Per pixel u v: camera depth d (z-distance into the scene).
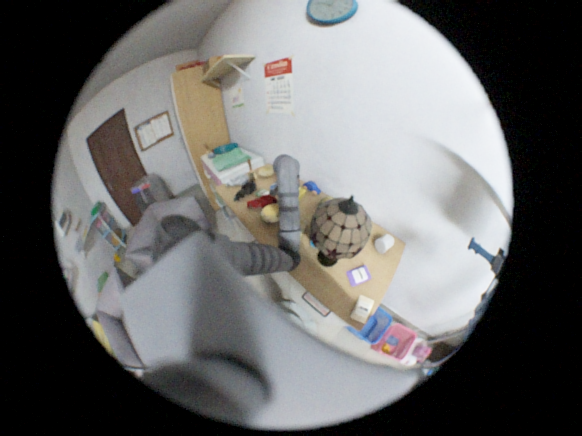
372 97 0.389
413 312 0.564
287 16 0.288
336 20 0.194
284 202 0.473
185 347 0.051
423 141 0.316
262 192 0.889
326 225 0.354
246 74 0.762
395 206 0.544
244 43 0.603
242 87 0.948
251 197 0.885
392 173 0.494
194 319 0.074
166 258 0.116
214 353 0.053
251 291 0.102
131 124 1.106
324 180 0.852
